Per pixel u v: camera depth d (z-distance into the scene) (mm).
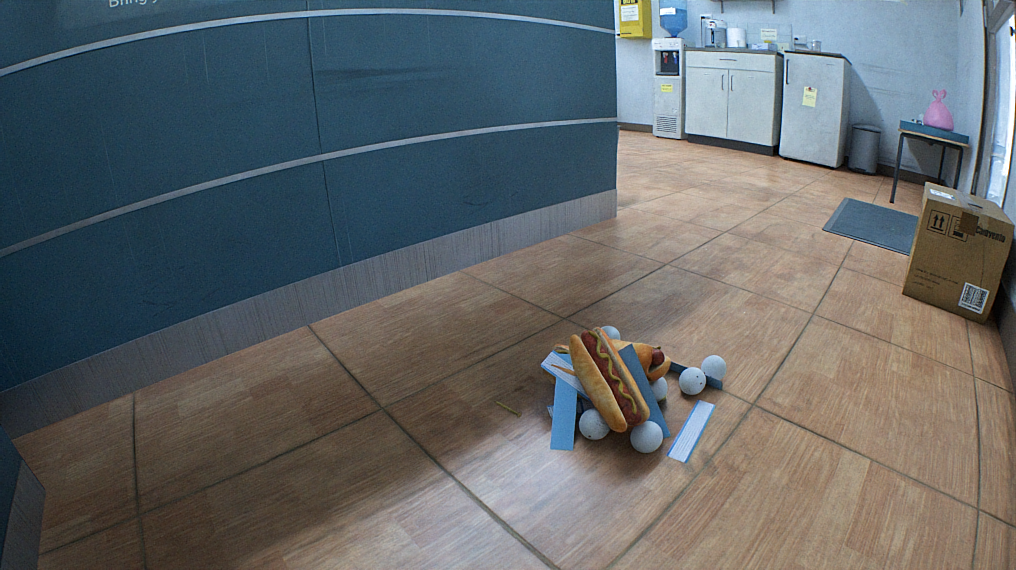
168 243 674
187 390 696
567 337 817
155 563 375
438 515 475
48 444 527
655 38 3819
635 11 3682
